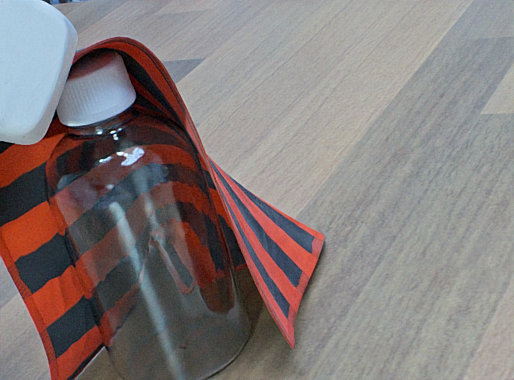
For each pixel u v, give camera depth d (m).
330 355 0.422
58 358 0.431
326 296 0.461
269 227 0.470
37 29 0.262
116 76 0.387
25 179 0.418
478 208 0.494
